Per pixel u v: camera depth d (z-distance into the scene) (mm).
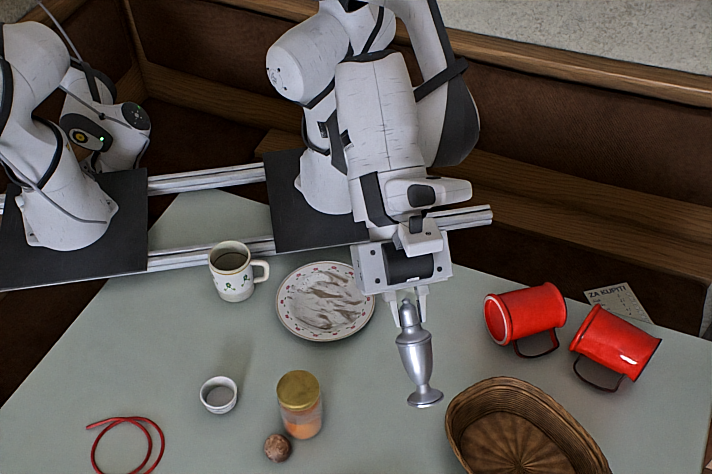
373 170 765
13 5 1758
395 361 1286
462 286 1381
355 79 760
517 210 1888
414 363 819
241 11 1852
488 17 1617
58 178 1326
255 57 1921
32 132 1230
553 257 1792
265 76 1956
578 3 1513
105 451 1212
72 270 1409
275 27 1827
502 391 1185
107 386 1288
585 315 1325
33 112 1825
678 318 1666
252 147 2110
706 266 1744
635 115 1576
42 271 1411
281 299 1363
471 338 1308
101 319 1379
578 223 1849
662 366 1254
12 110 1176
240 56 1942
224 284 1339
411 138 774
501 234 1851
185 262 1438
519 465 1151
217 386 1264
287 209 1479
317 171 1410
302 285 1390
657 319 1667
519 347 1291
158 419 1242
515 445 1172
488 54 1624
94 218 1436
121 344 1341
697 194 1657
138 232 1461
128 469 1190
